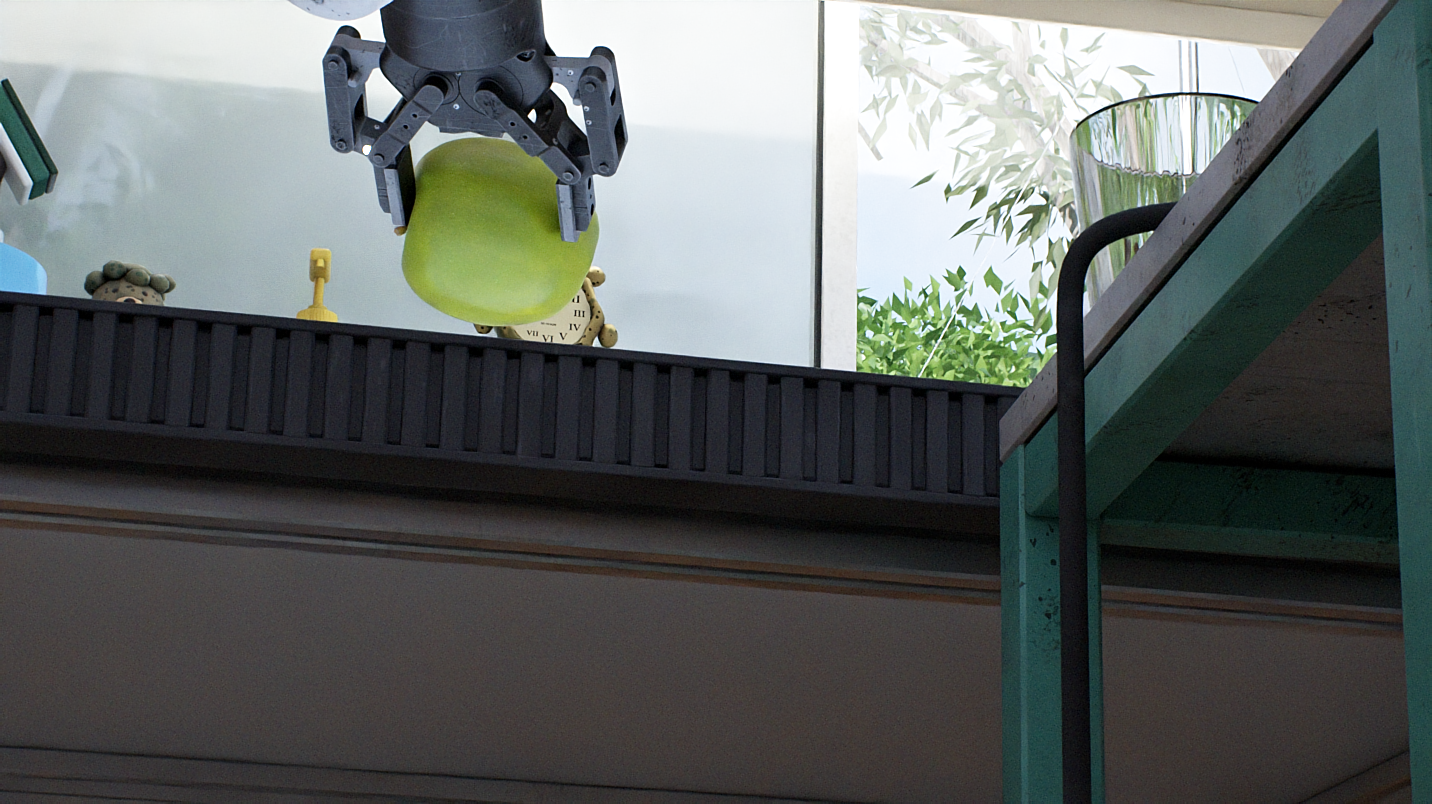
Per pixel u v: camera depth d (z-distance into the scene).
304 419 1.010
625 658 1.347
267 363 1.013
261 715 1.465
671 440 1.035
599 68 1.467
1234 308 0.803
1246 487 0.996
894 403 1.056
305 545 1.065
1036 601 0.971
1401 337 0.670
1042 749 0.956
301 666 1.374
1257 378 0.927
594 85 1.463
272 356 1.015
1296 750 1.485
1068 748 0.805
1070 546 0.821
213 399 1.005
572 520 1.061
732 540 1.071
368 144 1.525
